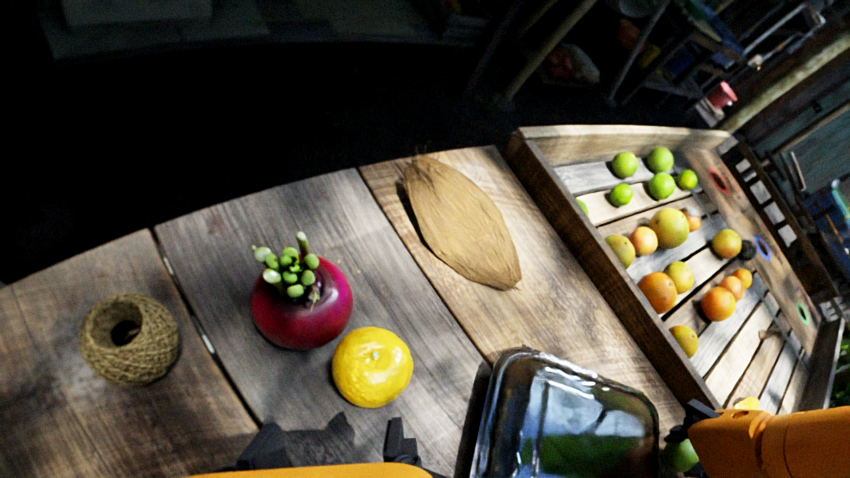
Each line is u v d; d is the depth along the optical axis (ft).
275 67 2.736
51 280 0.352
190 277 0.637
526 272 1.531
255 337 0.753
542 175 1.604
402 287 1.124
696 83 11.287
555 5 7.770
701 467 1.681
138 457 0.472
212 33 1.653
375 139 3.624
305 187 0.930
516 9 3.783
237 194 2.379
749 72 12.690
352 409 0.913
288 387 0.795
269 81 2.679
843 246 9.218
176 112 1.909
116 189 1.512
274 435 0.424
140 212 1.682
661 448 1.761
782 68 12.676
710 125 12.451
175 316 0.595
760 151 14.968
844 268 9.502
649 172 2.730
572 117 6.662
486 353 1.293
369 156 3.530
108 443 0.425
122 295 0.426
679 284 2.228
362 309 1.007
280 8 2.166
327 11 2.551
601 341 1.715
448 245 1.256
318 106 3.120
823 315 13.559
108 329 0.410
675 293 2.039
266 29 2.045
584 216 1.666
